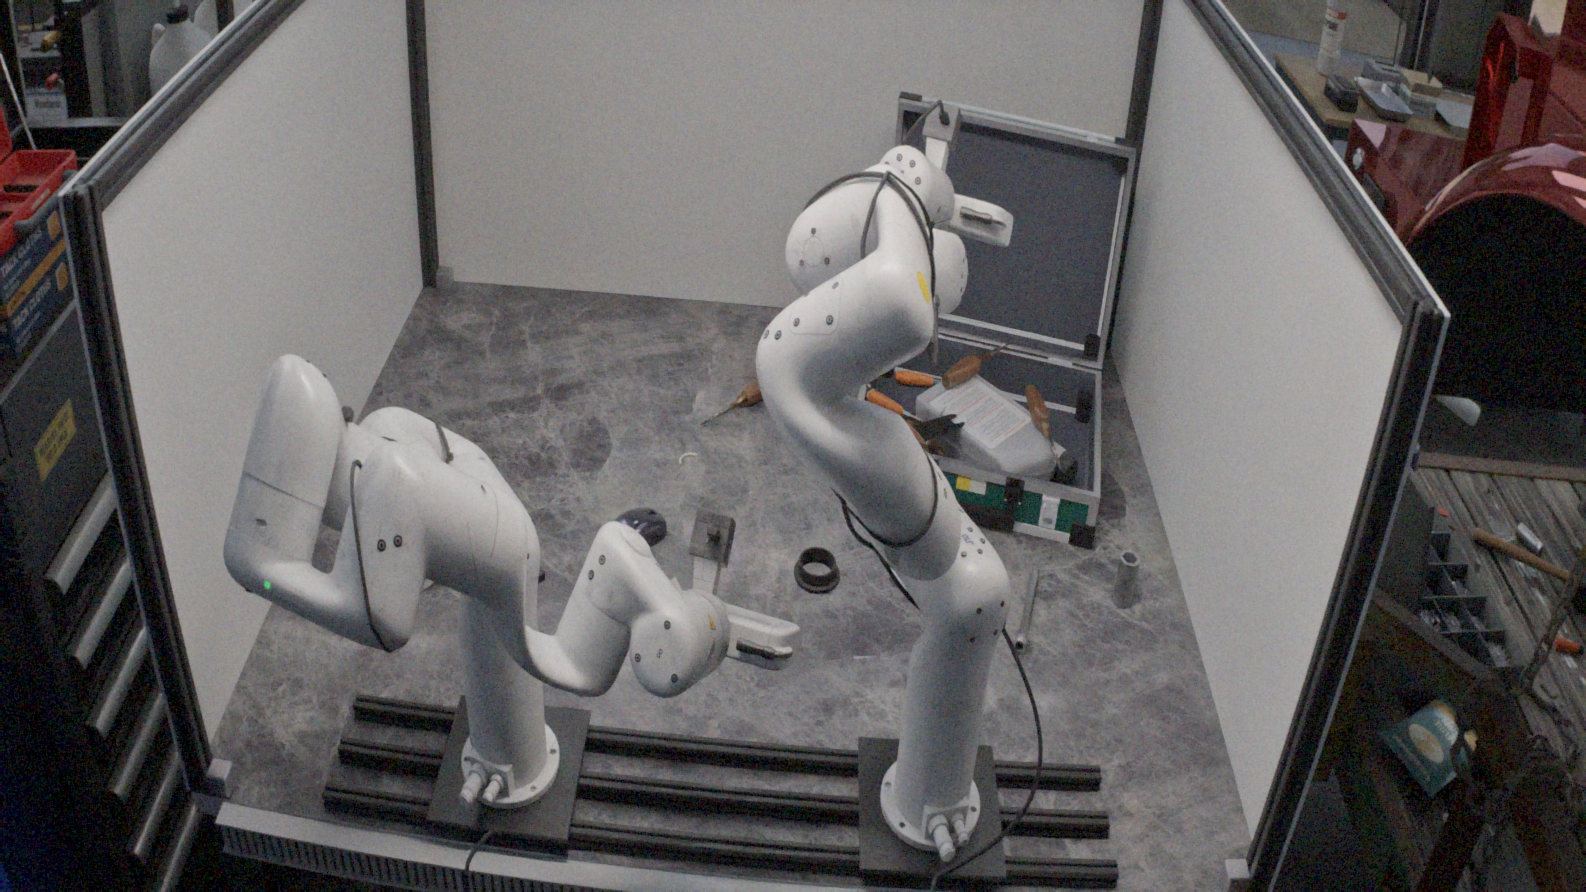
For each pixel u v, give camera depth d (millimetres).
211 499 1426
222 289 1426
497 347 2169
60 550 1385
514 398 2055
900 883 1392
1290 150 1385
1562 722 2055
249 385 1528
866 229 1152
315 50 1670
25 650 1349
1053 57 2110
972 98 2150
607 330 2237
